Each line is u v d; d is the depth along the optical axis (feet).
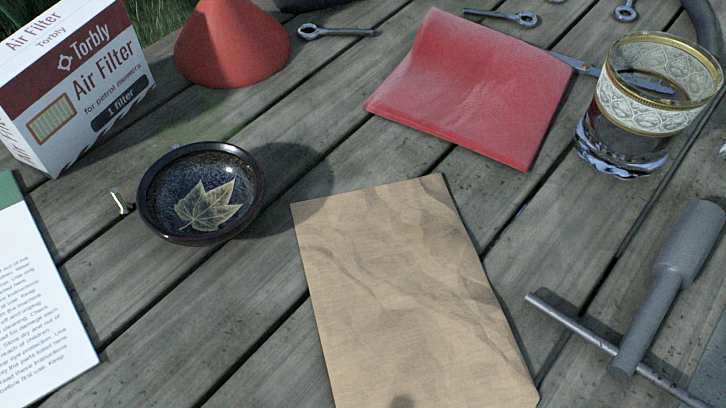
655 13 2.005
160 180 1.407
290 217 1.454
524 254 1.391
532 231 1.433
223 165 1.458
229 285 1.333
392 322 1.256
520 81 1.695
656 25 1.961
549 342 1.253
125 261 1.371
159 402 1.167
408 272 1.343
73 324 1.256
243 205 1.406
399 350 1.208
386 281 1.330
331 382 1.181
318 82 1.769
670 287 1.265
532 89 1.686
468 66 1.739
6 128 1.375
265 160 1.571
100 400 1.168
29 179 1.524
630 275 1.357
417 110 1.670
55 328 1.250
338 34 1.893
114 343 1.244
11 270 1.339
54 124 1.450
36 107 1.381
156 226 1.283
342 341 1.227
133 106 1.692
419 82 1.743
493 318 1.261
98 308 1.295
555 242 1.413
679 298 1.321
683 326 1.278
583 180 1.536
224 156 1.451
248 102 1.712
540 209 1.475
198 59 1.724
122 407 1.160
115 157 1.574
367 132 1.640
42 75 1.362
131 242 1.404
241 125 1.661
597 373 1.211
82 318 1.279
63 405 1.162
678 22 1.973
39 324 1.256
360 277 1.331
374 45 1.884
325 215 1.450
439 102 1.692
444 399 1.153
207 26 1.687
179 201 1.421
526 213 1.467
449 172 1.549
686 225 1.342
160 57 1.837
